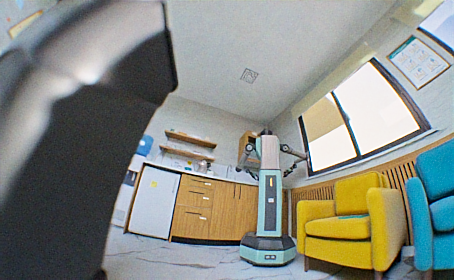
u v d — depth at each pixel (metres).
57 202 0.154
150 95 0.503
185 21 1.375
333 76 1.549
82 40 0.146
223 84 2.362
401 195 0.597
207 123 2.688
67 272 0.126
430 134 0.445
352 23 1.021
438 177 0.273
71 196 0.198
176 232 1.228
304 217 0.870
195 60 1.941
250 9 1.211
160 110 2.402
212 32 1.522
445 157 0.251
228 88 2.438
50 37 0.089
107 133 0.320
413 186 0.284
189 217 1.356
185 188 1.487
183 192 1.458
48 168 0.138
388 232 0.331
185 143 2.325
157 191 1.370
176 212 1.328
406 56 0.598
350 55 1.264
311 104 1.926
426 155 0.383
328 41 1.353
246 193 1.749
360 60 1.123
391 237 0.327
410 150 0.606
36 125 0.106
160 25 0.377
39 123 0.112
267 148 1.441
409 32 0.495
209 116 2.783
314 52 1.558
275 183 1.222
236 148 2.691
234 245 1.431
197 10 1.249
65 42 0.116
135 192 1.263
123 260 0.545
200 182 1.588
